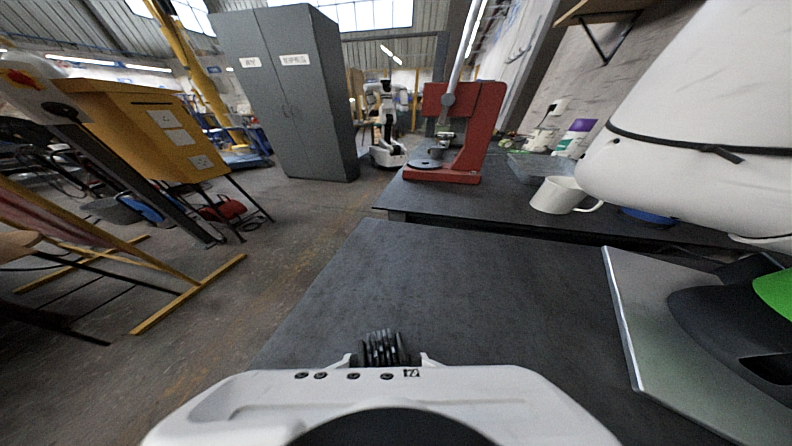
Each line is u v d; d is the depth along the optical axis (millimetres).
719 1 99
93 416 597
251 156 3005
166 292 928
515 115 1399
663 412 140
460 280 245
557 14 1023
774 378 143
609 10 621
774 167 106
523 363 166
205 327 836
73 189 2207
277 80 1626
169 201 1003
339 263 272
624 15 656
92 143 807
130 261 935
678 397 141
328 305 215
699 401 139
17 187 512
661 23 549
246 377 112
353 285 238
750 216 122
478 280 245
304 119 1833
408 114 6297
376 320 200
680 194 137
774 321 144
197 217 1654
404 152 2672
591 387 152
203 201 1928
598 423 79
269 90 1704
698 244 309
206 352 751
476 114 439
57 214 579
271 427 67
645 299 211
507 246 303
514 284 239
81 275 1092
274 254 1243
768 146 102
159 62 6670
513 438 71
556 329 191
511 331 190
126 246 723
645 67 569
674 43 118
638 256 271
